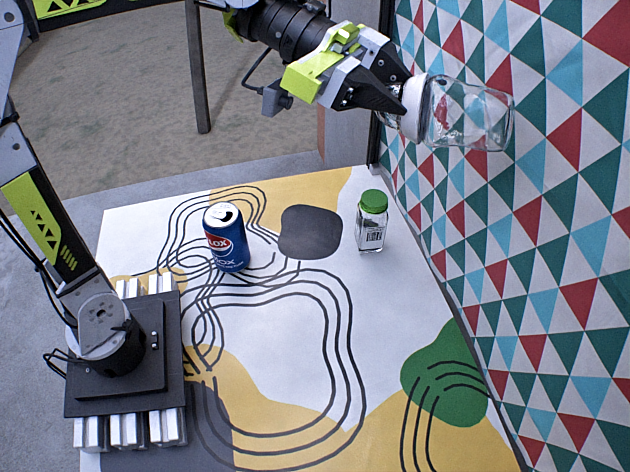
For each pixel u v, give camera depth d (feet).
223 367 1.767
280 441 1.533
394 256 2.203
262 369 1.763
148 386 1.494
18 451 3.566
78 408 1.444
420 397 1.650
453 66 1.534
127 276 2.124
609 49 0.762
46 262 1.210
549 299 1.193
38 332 4.693
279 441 1.533
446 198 1.840
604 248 0.910
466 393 1.647
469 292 1.809
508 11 1.074
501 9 1.106
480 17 1.253
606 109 0.825
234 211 1.920
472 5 1.277
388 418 1.592
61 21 0.702
